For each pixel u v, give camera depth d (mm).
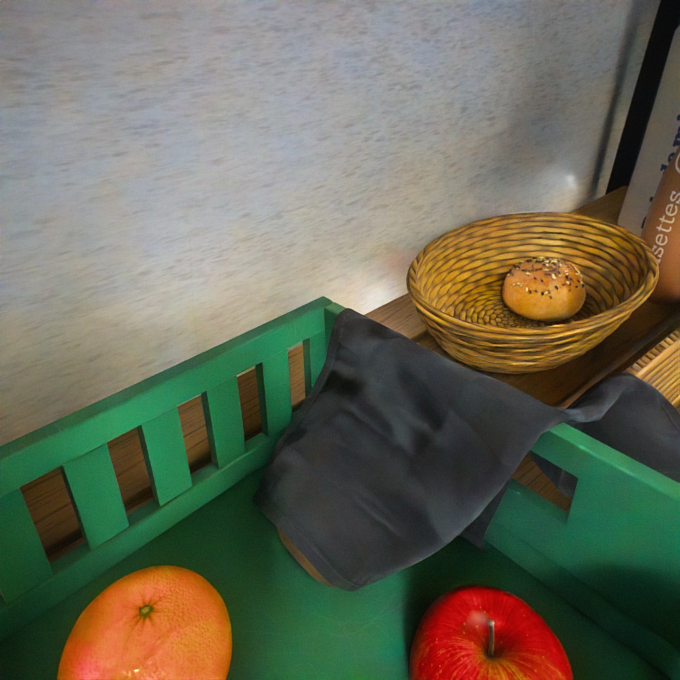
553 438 316
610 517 314
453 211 765
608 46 854
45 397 489
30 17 384
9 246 426
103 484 348
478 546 372
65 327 475
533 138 822
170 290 524
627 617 333
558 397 525
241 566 376
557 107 831
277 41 500
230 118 497
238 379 541
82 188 441
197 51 458
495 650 288
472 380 342
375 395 389
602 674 330
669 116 701
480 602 295
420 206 715
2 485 303
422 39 609
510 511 366
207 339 574
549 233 679
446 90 663
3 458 299
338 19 532
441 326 504
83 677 269
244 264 567
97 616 282
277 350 402
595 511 319
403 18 581
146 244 491
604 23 823
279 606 355
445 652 276
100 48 415
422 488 355
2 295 436
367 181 635
